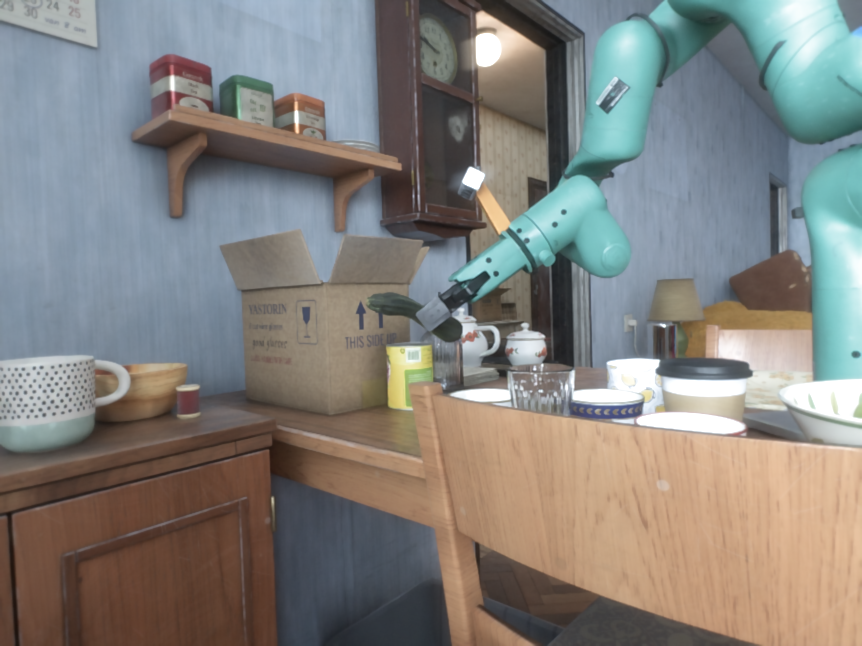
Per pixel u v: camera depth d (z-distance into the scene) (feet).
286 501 4.094
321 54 4.346
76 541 1.751
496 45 11.096
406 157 4.595
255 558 2.222
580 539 1.325
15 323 2.870
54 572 1.706
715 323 9.230
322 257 4.347
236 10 3.805
